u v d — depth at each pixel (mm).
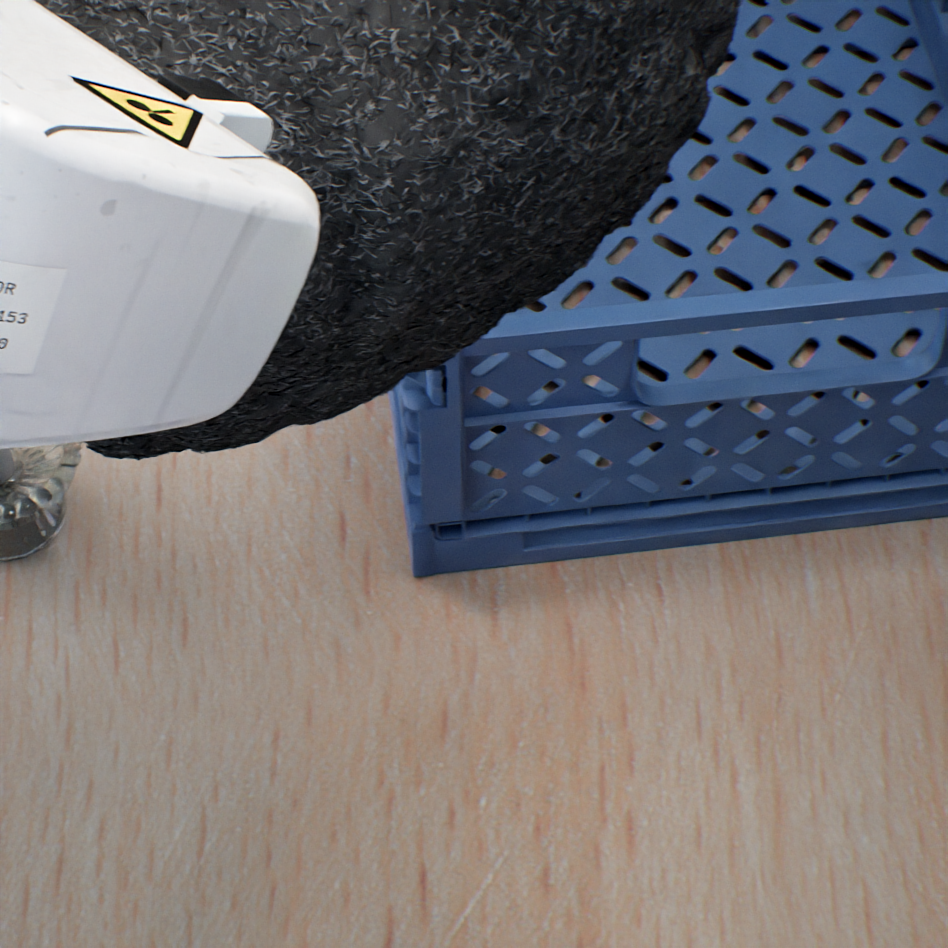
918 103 981
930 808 790
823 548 859
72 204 316
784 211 950
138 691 849
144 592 875
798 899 774
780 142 973
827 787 799
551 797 808
